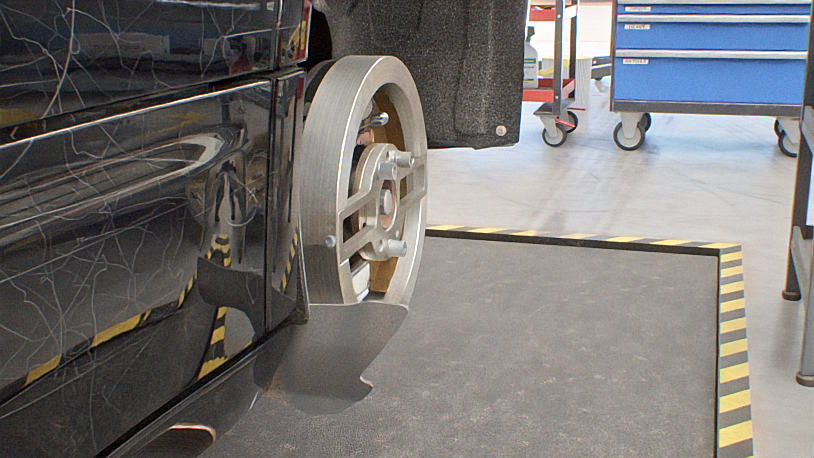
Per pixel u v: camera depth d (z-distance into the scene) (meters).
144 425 0.569
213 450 1.591
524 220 2.870
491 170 3.549
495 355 1.954
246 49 0.595
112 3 0.475
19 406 0.430
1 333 0.404
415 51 1.561
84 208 0.451
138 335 0.517
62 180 0.449
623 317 2.148
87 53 0.461
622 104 3.772
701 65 3.654
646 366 1.891
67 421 0.478
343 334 0.749
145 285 0.508
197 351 0.596
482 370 1.884
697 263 2.515
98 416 0.507
